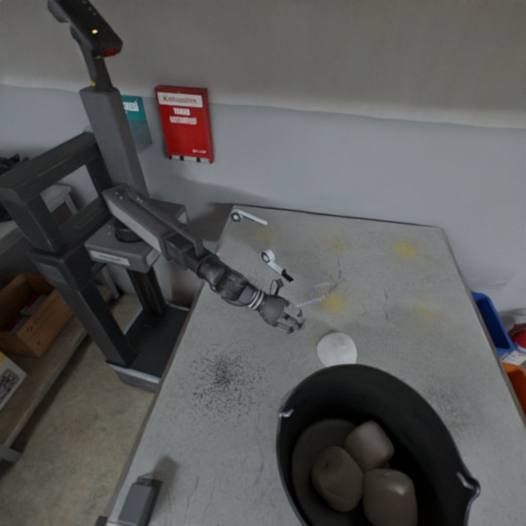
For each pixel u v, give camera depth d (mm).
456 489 519
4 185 853
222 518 632
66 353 1736
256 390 827
